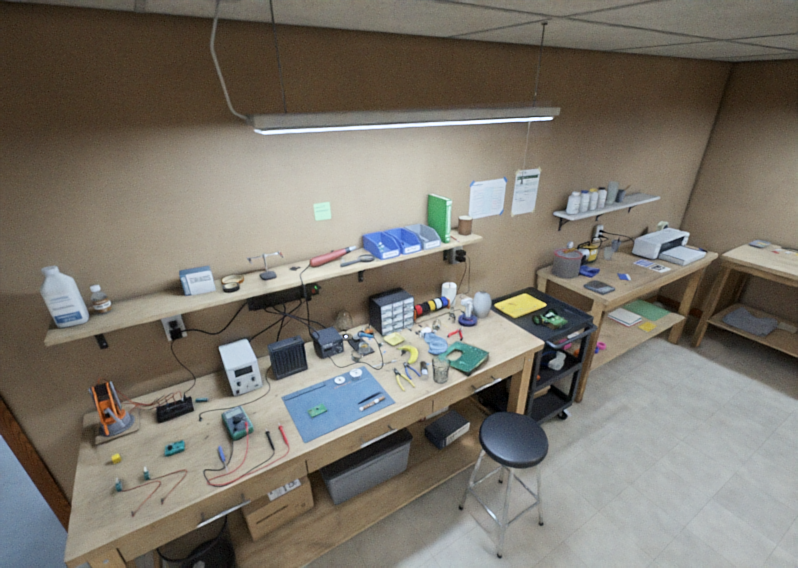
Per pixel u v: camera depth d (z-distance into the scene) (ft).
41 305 4.575
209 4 3.730
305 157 5.553
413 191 6.762
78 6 3.807
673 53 8.494
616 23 4.793
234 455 4.654
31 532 6.786
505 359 6.321
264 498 5.864
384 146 6.143
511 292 9.395
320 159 5.679
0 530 6.818
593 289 8.460
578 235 9.994
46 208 4.269
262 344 6.330
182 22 4.282
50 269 4.191
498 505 7.218
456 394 6.091
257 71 4.836
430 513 7.082
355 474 6.299
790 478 7.713
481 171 7.417
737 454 8.226
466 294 8.544
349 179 6.040
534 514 7.063
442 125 6.565
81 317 4.446
